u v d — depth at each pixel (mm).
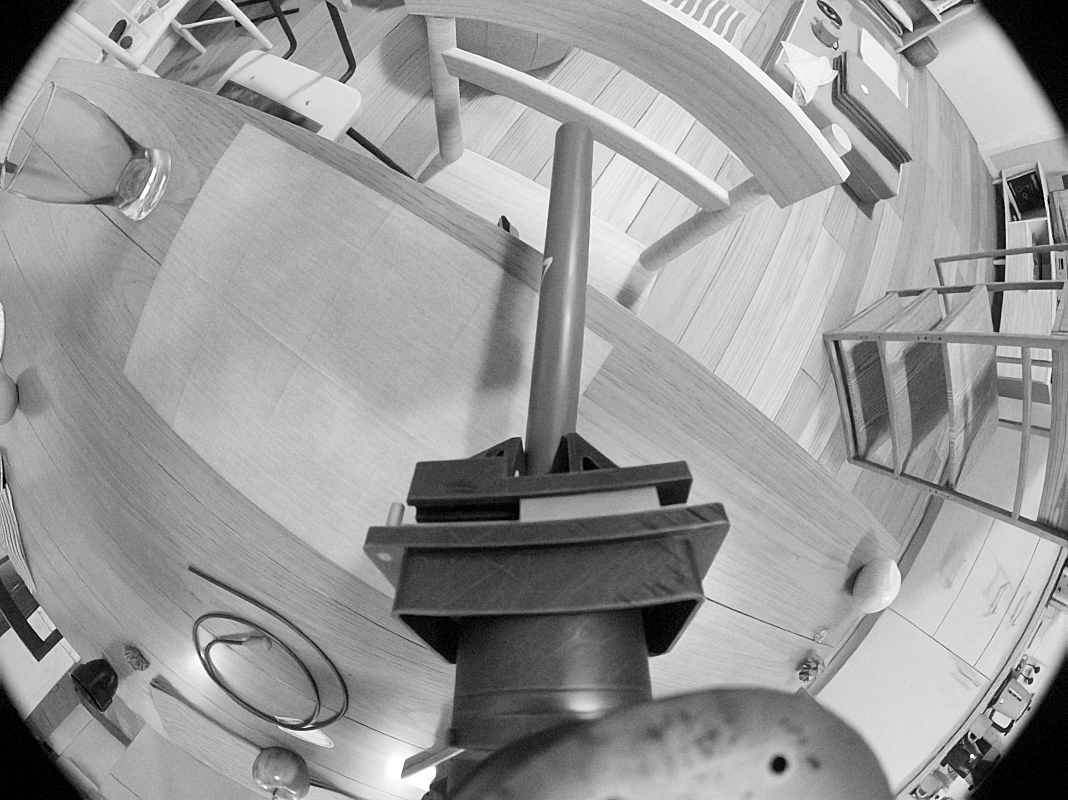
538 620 87
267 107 454
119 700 1036
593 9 190
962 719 402
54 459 219
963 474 636
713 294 1002
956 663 605
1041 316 699
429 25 252
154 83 185
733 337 1020
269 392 233
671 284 991
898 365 808
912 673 783
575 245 182
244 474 238
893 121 701
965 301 601
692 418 260
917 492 1180
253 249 221
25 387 203
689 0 867
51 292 198
